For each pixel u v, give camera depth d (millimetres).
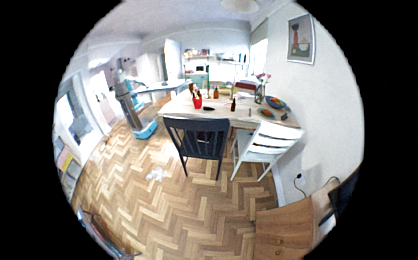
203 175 1045
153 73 2350
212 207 751
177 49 1954
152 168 1063
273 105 810
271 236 223
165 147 1367
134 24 633
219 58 2091
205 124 449
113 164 973
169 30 1575
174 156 1246
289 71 675
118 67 2147
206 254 329
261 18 678
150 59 1961
